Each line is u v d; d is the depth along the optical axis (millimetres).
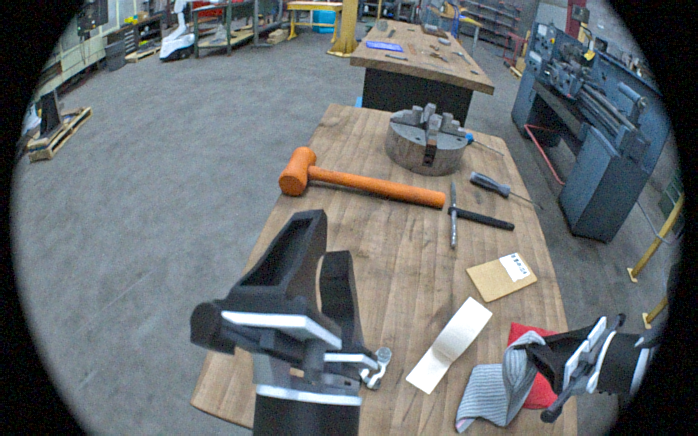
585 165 1670
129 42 4913
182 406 907
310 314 111
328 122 859
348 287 203
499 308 459
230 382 344
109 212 1602
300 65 3801
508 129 2974
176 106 2763
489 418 318
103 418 733
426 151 678
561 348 242
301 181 588
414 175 705
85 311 1083
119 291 1222
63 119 2318
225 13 4497
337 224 571
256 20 4251
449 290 483
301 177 588
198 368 1046
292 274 125
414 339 417
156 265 1379
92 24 3322
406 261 521
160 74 3690
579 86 1718
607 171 1417
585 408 908
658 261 1679
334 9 4515
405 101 1455
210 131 2372
